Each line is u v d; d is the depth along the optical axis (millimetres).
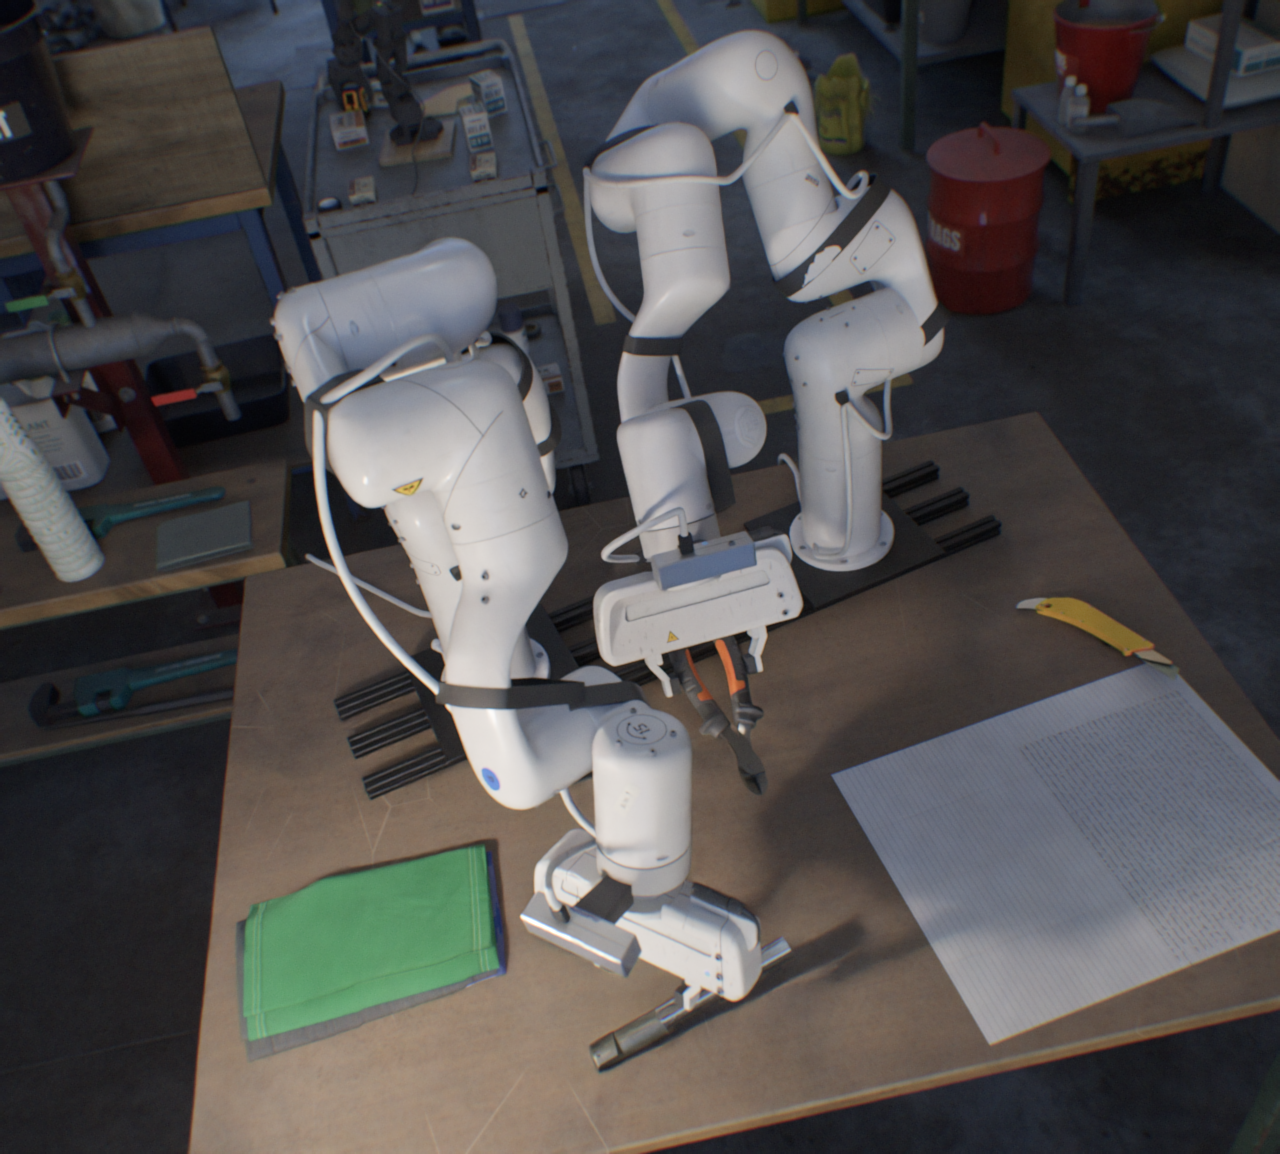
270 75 5363
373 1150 1060
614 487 2944
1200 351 3032
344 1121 1082
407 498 1183
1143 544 2571
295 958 1190
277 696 1476
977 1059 1048
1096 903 1139
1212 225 3451
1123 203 3604
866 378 1305
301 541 2950
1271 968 1073
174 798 2412
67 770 2504
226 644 2420
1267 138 3337
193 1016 2057
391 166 2456
